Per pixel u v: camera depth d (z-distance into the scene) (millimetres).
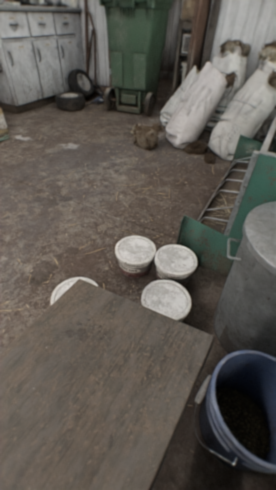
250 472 706
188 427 780
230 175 1948
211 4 2604
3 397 666
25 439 583
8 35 2585
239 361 721
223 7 2577
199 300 1127
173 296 996
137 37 2616
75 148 2339
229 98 2485
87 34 3342
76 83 3345
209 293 1156
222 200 1683
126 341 747
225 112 2210
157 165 2116
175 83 3340
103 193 1772
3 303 1093
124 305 856
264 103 2025
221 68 2369
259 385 767
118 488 494
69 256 1310
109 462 528
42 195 1735
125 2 2457
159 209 1642
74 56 3418
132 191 1800
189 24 2902
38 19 2802
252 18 2522
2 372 724
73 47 3352
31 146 2351
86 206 1649
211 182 1922
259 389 775
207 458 726
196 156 2264
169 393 617
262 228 682
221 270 1229
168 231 1479
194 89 2258
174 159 2211
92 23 3221
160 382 641
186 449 740
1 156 2178
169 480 690
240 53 2513
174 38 4406
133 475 506
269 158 829
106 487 498
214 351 957
